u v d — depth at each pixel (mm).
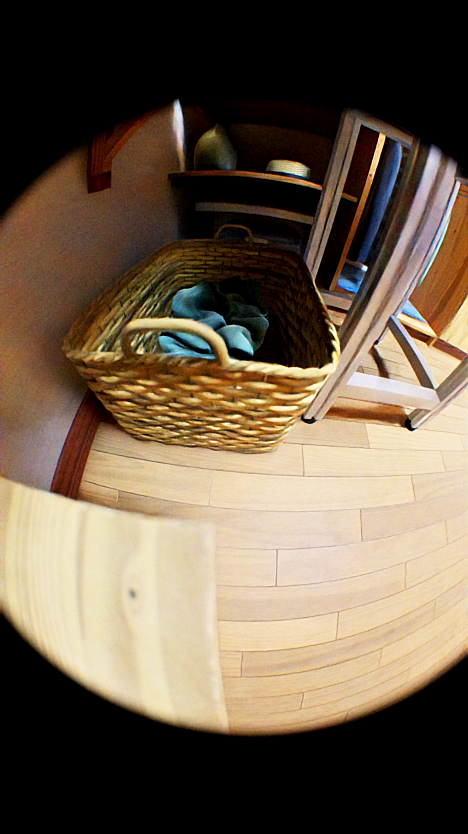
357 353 283
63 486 258
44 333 197
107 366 195
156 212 383
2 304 100
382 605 252
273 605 257
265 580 282
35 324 173
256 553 307
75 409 309
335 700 109
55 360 237
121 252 326
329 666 177
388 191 326
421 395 368
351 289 708
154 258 378
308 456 416
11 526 58
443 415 554
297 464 404
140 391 236
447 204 195
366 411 501
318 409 419
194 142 303
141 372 203
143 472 352
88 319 234
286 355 466
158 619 60
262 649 205
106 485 324
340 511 361
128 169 179
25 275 120
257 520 338
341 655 192
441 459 454
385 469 419
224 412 274
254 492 365
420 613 225
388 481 404
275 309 619
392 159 211
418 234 125
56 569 58
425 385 426
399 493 390
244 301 457
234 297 430
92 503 299
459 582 253
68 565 62
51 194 74
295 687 147
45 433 229
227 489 361
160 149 206
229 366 195
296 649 206
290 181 358
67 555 65
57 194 84
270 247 466
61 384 261
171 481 353
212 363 191
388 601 256
